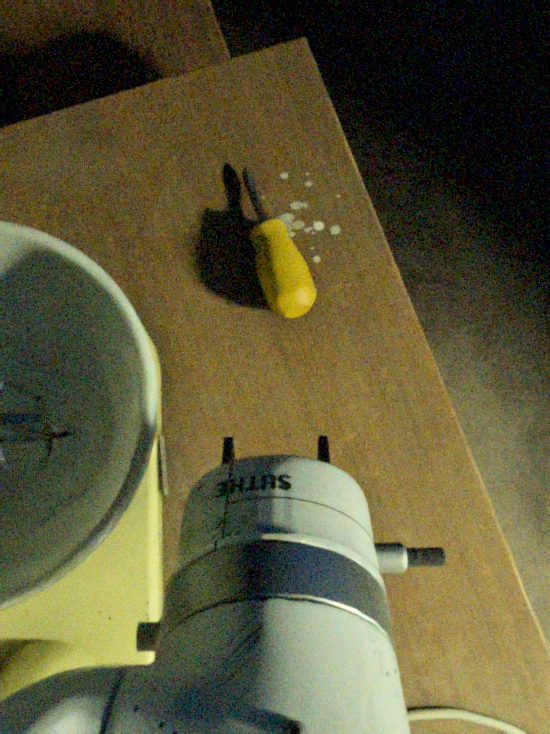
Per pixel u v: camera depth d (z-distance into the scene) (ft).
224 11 5.094
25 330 1.279
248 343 1.473
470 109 4.891
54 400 1.292
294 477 0.761
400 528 1.384
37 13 2.199
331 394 1.446
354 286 1.500
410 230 4.689
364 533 0.742
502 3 5.083
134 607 1.262
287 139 1.581
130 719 0.493
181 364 1.465
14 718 0.473
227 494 0.751
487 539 1.377
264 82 1.615
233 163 1.569
